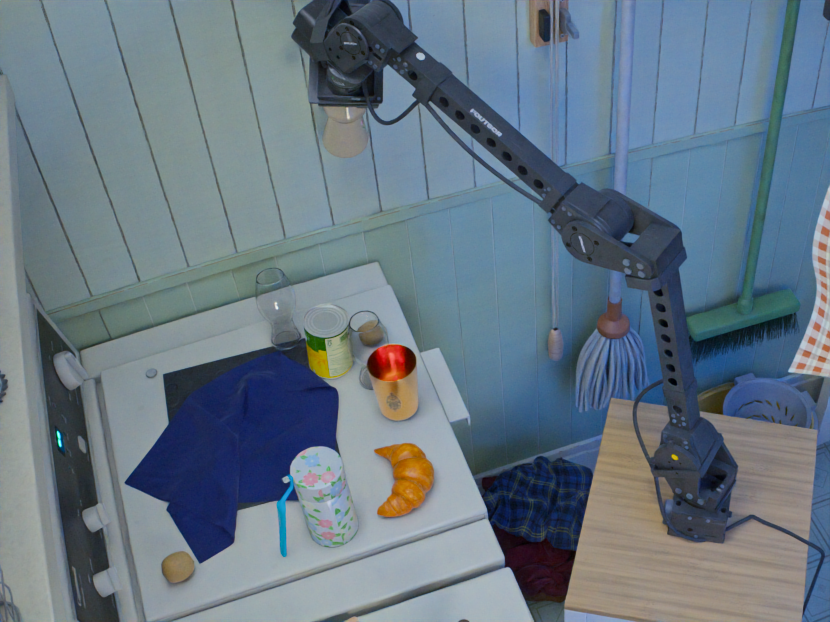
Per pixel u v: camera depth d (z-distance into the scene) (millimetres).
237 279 1943
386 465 1738
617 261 1398
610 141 2051
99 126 1593
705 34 1933
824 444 2955
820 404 2824
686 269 2420
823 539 2779
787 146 2239
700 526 1720
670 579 1710
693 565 1726
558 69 1822
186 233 1821
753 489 1813
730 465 1711
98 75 1526
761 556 1738
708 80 2021
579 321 2414
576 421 2695
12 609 896
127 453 1739
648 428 1881
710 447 1656
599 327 2345
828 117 2203
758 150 2216
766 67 2049
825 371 757
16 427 1051
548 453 2741
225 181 1774
